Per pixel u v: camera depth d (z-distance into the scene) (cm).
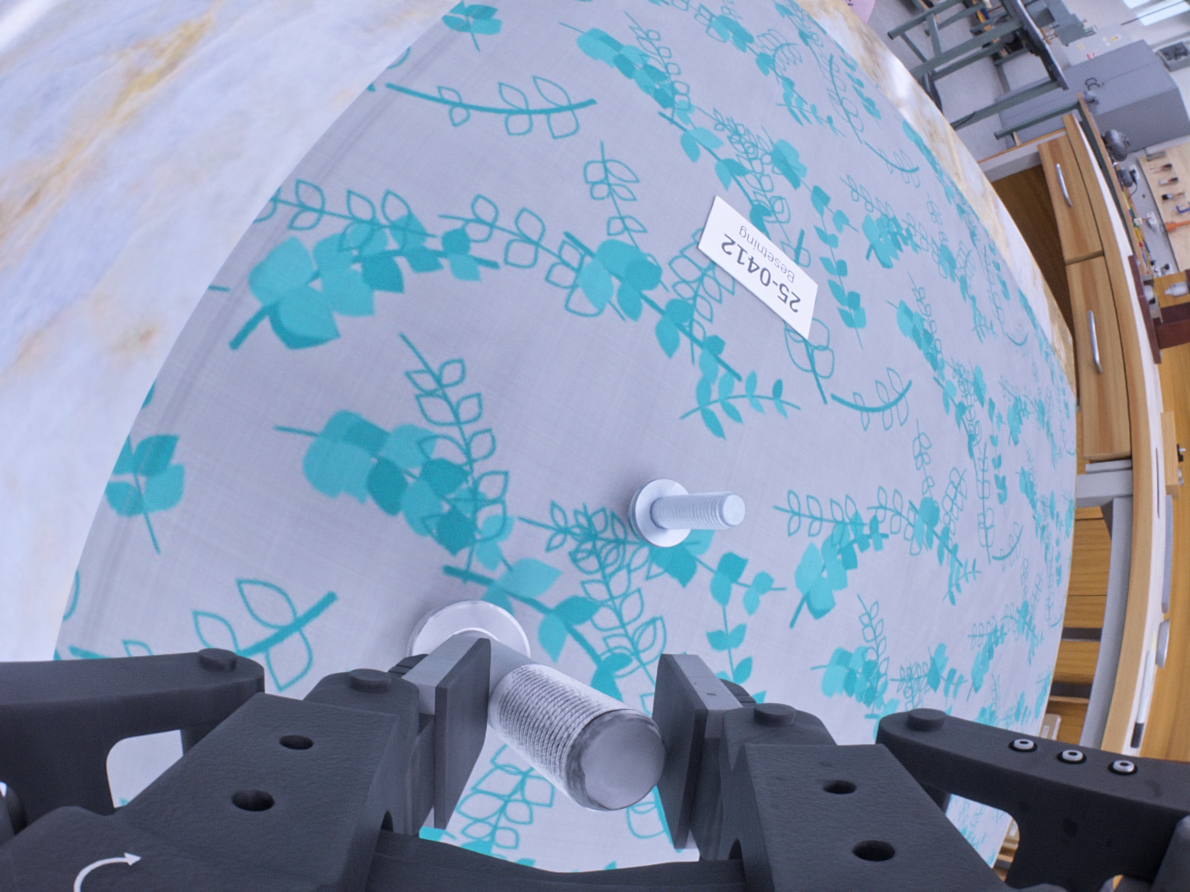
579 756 7.4
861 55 33.6
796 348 23.5
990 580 33.0
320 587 13.7
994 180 102.7
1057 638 43.7
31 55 8.6
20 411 9.6
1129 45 215.4
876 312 27.4
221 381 12.9
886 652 25.4
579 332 18.3
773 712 5.9
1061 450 46.4
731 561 20.5
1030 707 39.1
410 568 15.0
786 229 24.3
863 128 30.5
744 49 25.3
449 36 16.8
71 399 10.6
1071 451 49.2
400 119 15.8
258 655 12.7
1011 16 148.3
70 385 10.6
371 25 15.4
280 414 13.6
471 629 14.0
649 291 19.9
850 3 107.8
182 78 12.0
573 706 8.3
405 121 15.9
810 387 23.7
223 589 12.4
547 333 17.7
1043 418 43.1
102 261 11.1
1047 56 158.3
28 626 9.2
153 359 11.9
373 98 15.3
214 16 12.4
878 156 30.8
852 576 24.2
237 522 12.8
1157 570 54.3
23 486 9.6
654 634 18.6
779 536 21.9
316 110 14.4
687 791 6.6
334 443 14.3
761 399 22.1
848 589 24.0
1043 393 44.0
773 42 27.0
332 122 14.7
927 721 5.2
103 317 11.1
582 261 18.6
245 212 13.3
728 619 20.3
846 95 30.3
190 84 12.2
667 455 19.5
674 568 19.3
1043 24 157.2
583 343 18.3
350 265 14.8
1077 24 130.4
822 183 26.5
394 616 14.7
